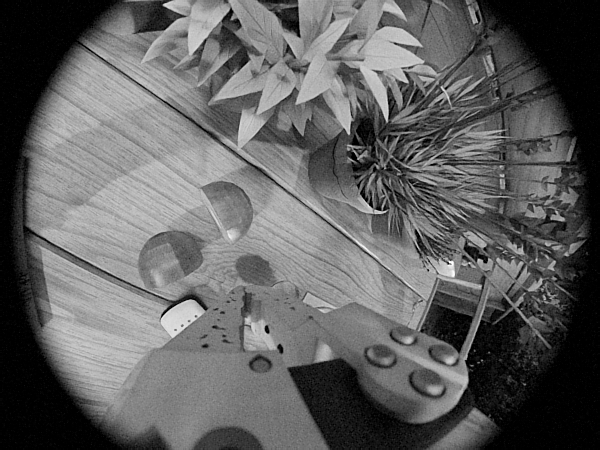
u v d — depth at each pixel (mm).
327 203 255
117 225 126
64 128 88
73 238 103
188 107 148
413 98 120
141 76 117
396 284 402
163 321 139
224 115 169
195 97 150
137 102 121
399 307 434
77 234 105
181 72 137
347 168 157
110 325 122
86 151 103
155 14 99
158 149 140
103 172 114
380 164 126
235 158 182
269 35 59
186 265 122
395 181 127
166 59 125
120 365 124
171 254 115
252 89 74
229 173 181
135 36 103
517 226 349
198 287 173
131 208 132
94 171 109
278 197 214
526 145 92
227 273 190
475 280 566
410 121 91
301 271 243
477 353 2829
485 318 1681
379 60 55
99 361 112
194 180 163
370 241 320
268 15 50
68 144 92
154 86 126
